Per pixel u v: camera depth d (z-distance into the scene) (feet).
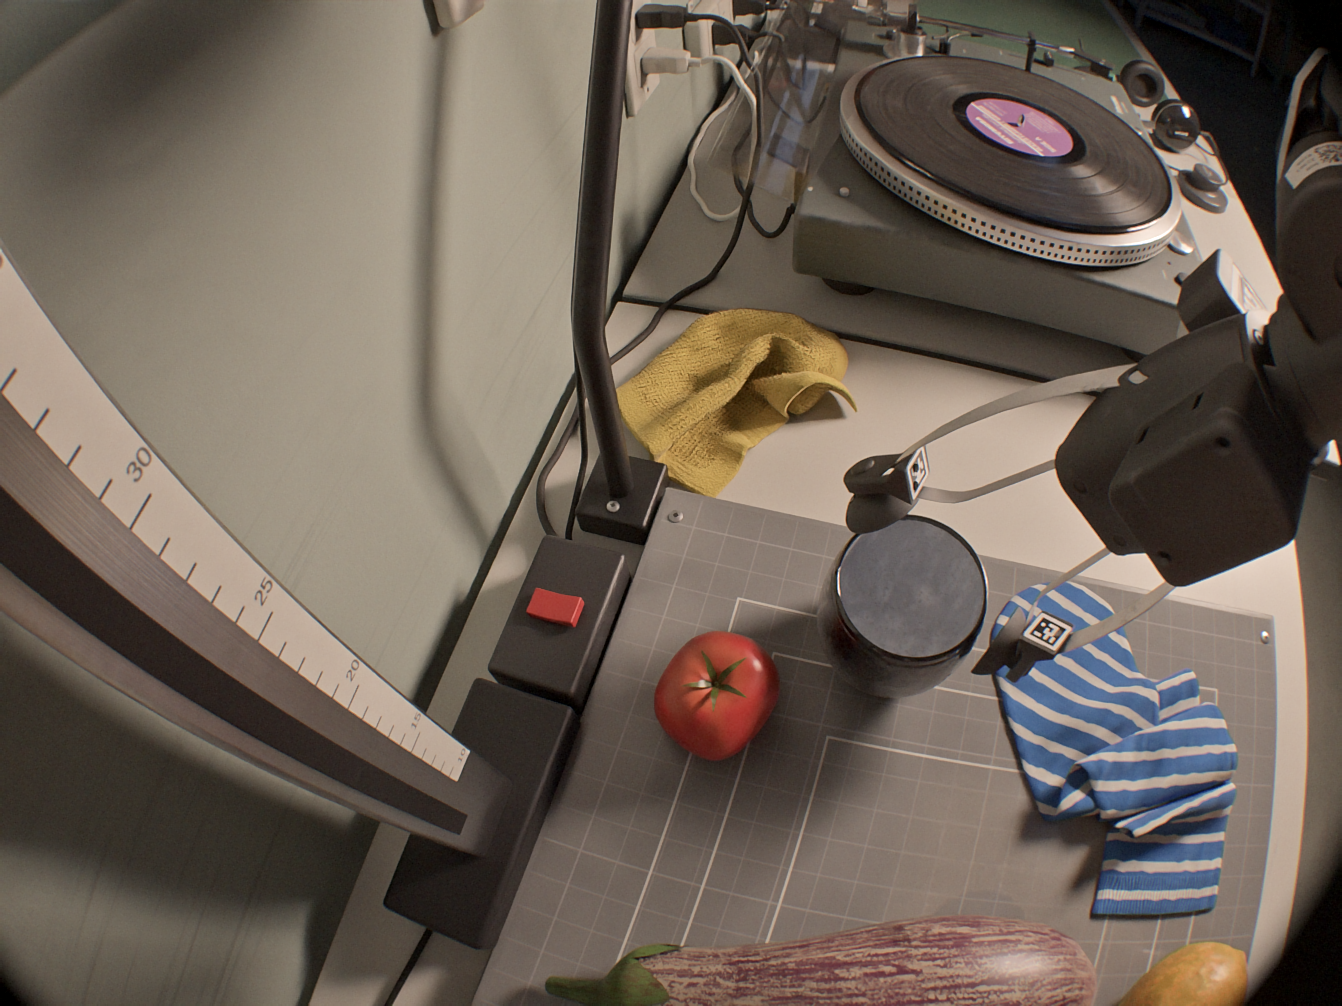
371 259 0.996
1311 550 3.543
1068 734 1.088
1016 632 1.014
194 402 0.733
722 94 2.714
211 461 0.778
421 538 1.307
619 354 1.817
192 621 0.429
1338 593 3.299
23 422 0.277
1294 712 1.050
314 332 0.916
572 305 1.141
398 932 1.102
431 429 1.269
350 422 1.039
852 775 1.145
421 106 1.000
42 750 0.540
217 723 0.460
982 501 1.491
